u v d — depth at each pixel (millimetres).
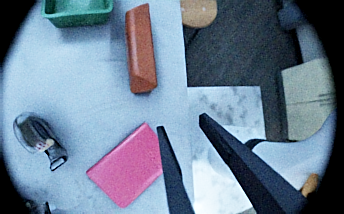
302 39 1693
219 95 490
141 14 251
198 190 441
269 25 1660
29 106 236
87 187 256
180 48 337
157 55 318
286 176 246
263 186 52
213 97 482
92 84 273
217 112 482
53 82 252
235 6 1499
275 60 1625
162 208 295
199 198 440
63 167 247
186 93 332
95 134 269
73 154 254
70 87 261
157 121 307
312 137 225
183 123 324
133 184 270
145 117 300
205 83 1289
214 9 737
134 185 270
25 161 226
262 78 1522
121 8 301
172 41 332
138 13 250
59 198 239
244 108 520
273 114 1535
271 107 1532
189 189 317
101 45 283
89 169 253
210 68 1318
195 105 459
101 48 283
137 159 276
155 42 319
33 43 243
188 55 1258
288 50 1741
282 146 284
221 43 1382
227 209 469
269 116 1511
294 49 1797
